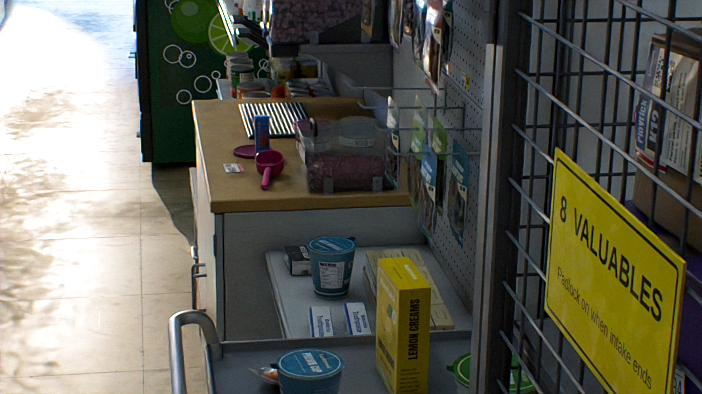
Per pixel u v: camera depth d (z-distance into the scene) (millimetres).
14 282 4557
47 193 5512
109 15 9491
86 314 4301
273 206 2799
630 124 697
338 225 2838
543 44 2059
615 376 712
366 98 3631
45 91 7239
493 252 938
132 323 4238
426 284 1916
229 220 2792
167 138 5811
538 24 839
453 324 2295
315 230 2833
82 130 6476
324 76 4457
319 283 2560
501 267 942
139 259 4791
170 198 5477
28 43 8482
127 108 6911
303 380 1805
